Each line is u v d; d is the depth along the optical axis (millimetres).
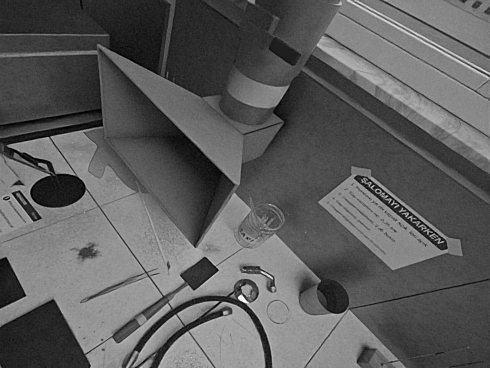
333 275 661
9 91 648
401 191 453
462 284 451
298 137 558
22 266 518
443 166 408
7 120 704
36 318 462
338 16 478
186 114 385
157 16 715
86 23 685
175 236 660
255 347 551
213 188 530
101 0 887
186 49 689
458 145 365
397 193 460
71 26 652
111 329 496
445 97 420
